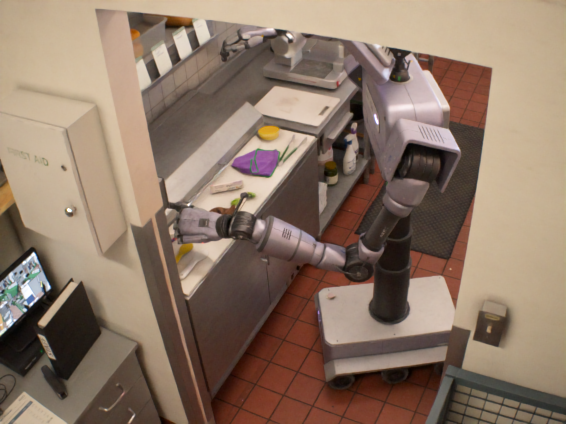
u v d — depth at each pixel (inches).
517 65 45.05
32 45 68.58
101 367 91.54
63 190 71.71
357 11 48.69
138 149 74.26
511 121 48.03
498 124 48.75
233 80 145.55
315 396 120.29
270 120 130.84
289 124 129.25
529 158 49.12
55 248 93.17
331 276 145.47
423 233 154.53
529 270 55.54
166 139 118.96
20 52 70.32
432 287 125.81
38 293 93.87
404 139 79.82
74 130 67.01
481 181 52.62
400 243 108.07
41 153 69.55
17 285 89.70
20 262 89.47
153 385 105.24
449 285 140.96
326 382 122.75
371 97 94.32
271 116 131.35
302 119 129.60
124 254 84.53
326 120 129.76
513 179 50.98
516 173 50.52
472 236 56.43
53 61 68.49
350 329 118.80
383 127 87.65
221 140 119.60
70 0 61.73
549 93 45.05
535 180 50.00
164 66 101.08
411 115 85.26
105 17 62.76
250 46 113.84
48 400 86.67
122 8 59.29
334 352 117.53
